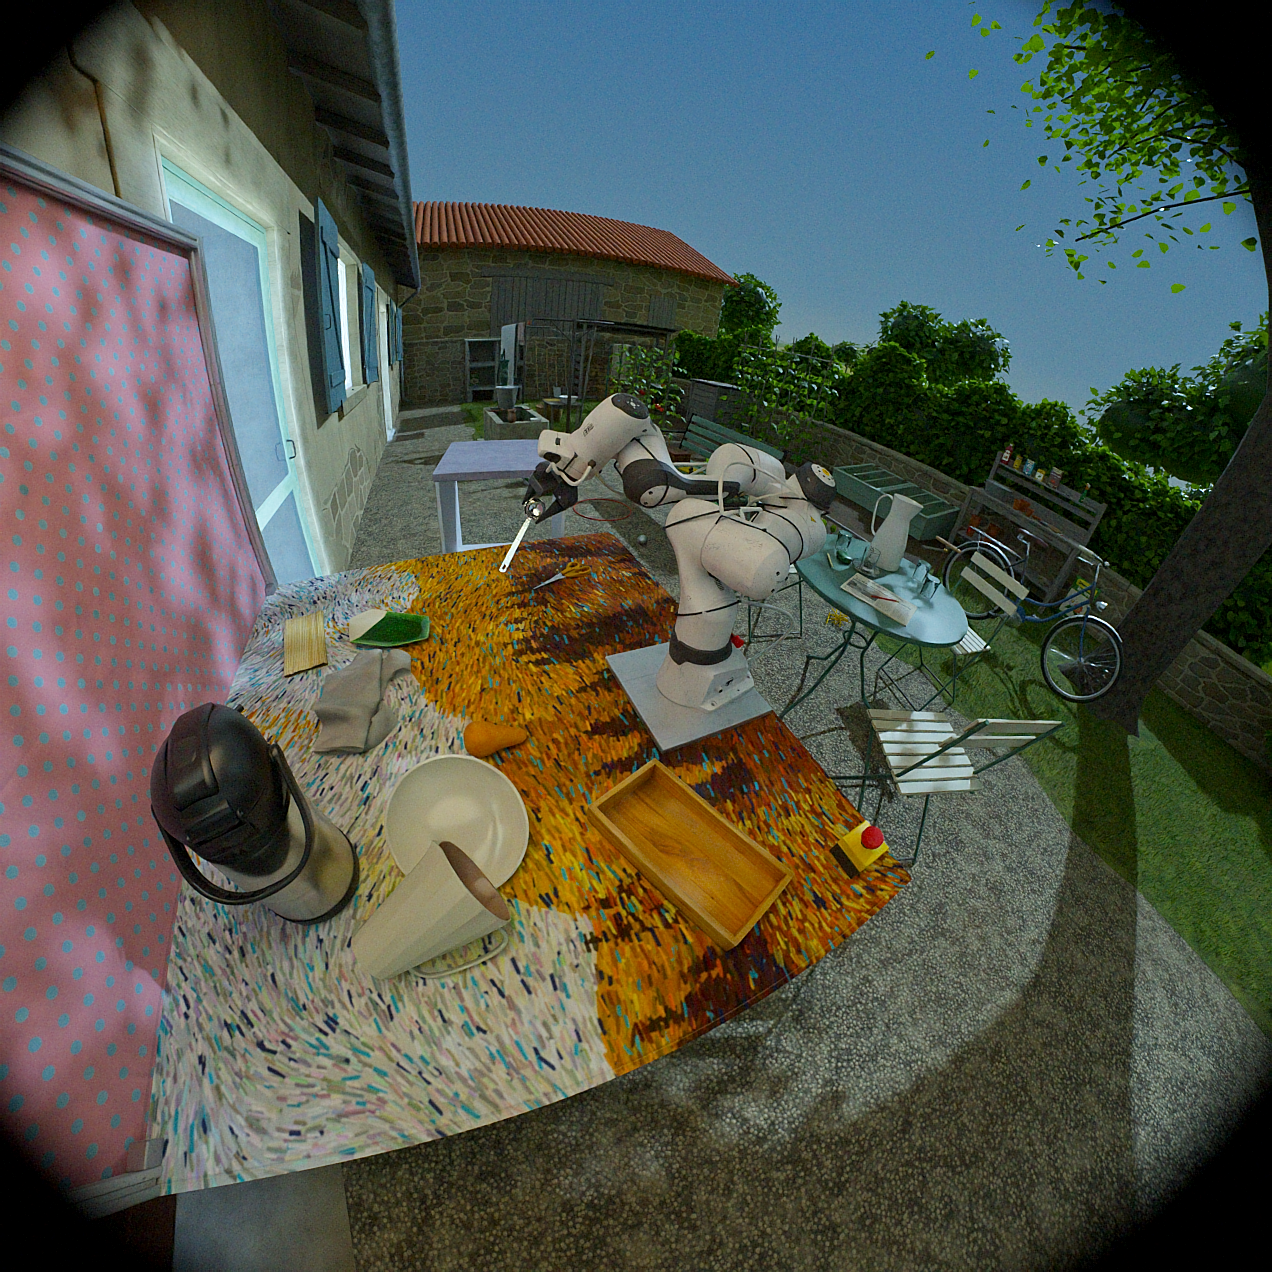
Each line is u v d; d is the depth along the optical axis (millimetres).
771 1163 532
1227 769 1458
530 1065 341
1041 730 813
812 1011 866
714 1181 507
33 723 225
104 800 304
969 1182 402
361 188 1959
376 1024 343
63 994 157
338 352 2045
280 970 359
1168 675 2230
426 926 386
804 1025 833
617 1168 534
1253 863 877
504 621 1051
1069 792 1458
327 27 583
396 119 1143
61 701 270
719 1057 775
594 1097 679
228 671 740
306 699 761
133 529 440
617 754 767
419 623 991
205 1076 222
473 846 569
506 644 983
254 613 930
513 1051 352
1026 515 3235
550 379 9522
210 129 464
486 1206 433
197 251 479
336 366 2007
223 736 316
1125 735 1798
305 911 397
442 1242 356
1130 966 728
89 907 228
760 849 573
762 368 7765
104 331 316
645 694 876
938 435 4852
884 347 5286
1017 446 3853
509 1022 383
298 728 699
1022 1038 662
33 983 136
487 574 1222
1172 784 1413
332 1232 319
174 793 252
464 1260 335
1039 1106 495
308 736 690
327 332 1713
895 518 1542
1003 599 1631
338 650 894
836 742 1767
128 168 299
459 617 1046
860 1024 813
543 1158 541
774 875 561
